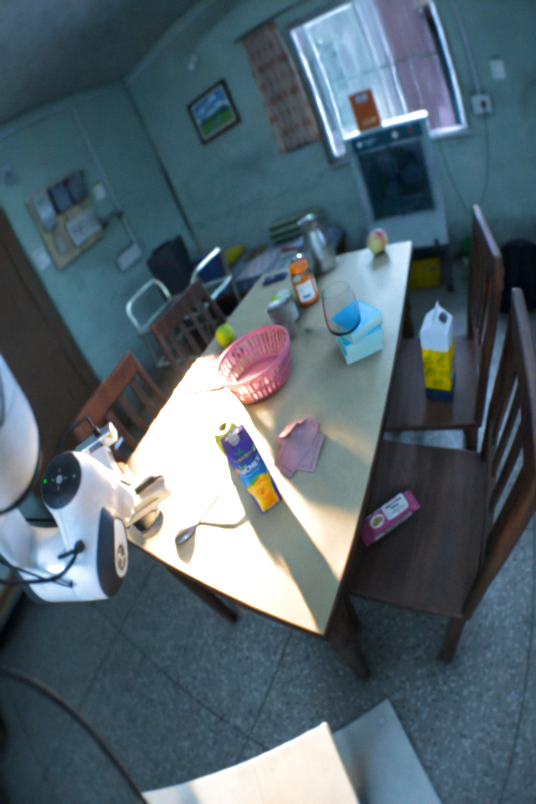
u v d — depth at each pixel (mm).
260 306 1278
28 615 1754
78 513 363
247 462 528
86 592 363
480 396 788
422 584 646
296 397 791
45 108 1921
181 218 3385
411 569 683
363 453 589
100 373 2659
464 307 1886
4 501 225
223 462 752
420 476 833
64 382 2341
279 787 290
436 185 1675
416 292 2254
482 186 1876
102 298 2647
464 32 1232
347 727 794
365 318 743
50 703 1211
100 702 1159
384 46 1624
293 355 924
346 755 731
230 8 1786
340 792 261
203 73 2269
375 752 701
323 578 465
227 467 735
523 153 1533
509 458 463
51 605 1739
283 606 462
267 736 876
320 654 1017
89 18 1273
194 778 827
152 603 1475
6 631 1719
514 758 471
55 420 2275
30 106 1757
